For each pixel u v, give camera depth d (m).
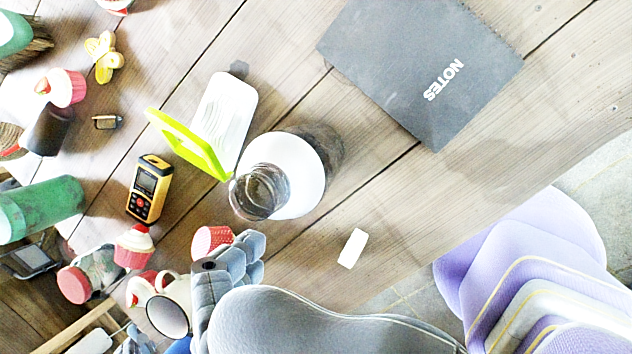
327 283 0.544
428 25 0.397
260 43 0.469
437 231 0.472
